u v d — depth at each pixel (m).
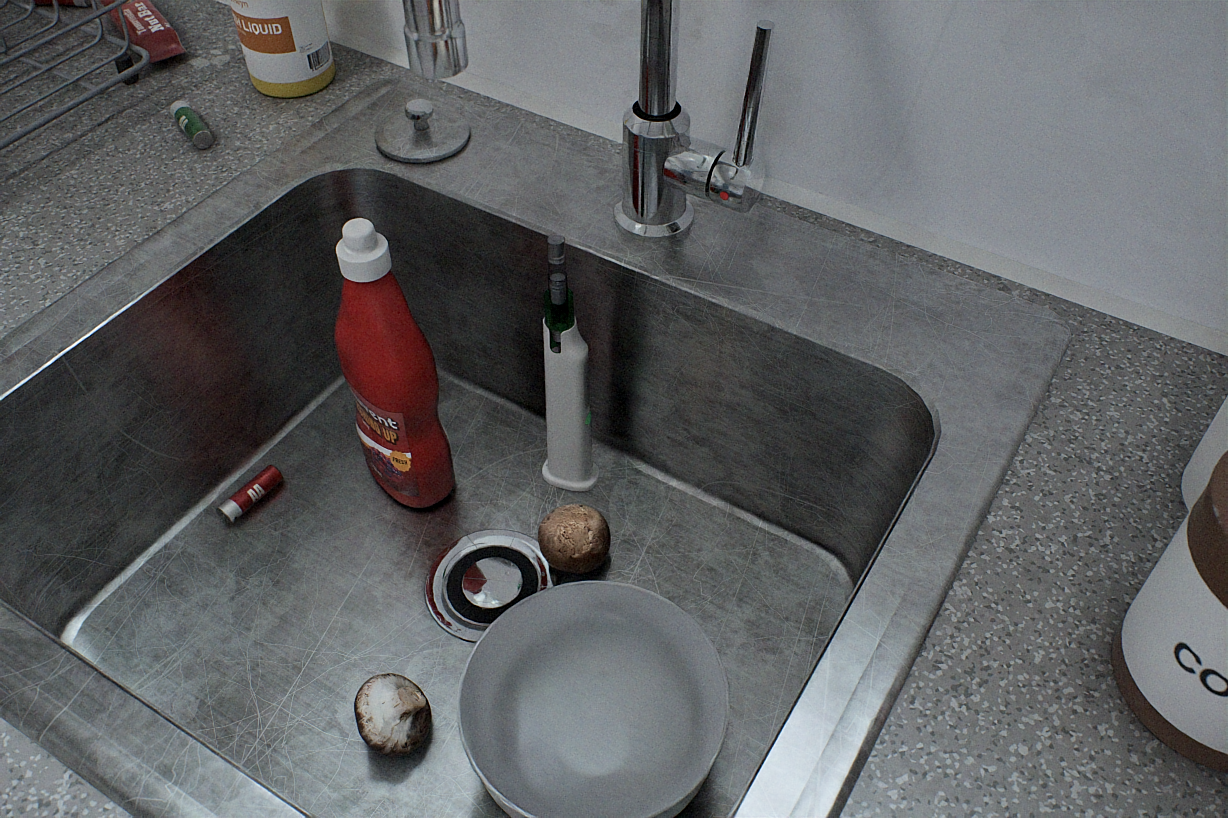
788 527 0.759
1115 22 0.569
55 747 0.471
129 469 0.714
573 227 0.719
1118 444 0.594
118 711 0.483
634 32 0.737
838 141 0.705
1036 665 0.502
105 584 0.728
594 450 0.814
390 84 0.836
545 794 0.625
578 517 0.728
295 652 0.698
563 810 0.618
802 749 0.471
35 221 0.726
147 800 0.454
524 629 0.667
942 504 0.562
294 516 0.772
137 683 0.683
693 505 0.779
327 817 0.625
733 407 0.719
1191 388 0.623
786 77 0.696
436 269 0.801
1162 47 0.564
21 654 0.503
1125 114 0.596
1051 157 0.634
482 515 0.773
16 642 0.507
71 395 0.656
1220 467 0.425
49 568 0.686
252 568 0.742
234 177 0.760
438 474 0.756
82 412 0.667
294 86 0.822
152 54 0.854
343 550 0.752
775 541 0.758
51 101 0.826
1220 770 0.465
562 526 0.723
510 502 0.781
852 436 0.678
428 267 0.805
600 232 0.715
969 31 0.613
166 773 0.464
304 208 0.769
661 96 0.648
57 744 0.471
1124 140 0.605
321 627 0.710
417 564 0.744
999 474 0.575
